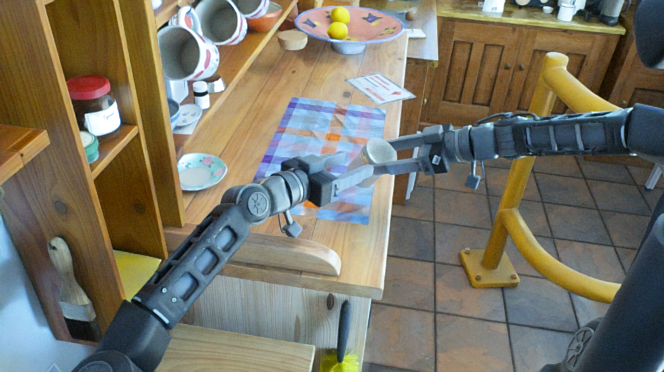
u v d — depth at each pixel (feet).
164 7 2.650
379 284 3.177
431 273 7.822
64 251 2.441
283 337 3.708
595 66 9.972
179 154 3.038
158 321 2.242
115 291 2.667
